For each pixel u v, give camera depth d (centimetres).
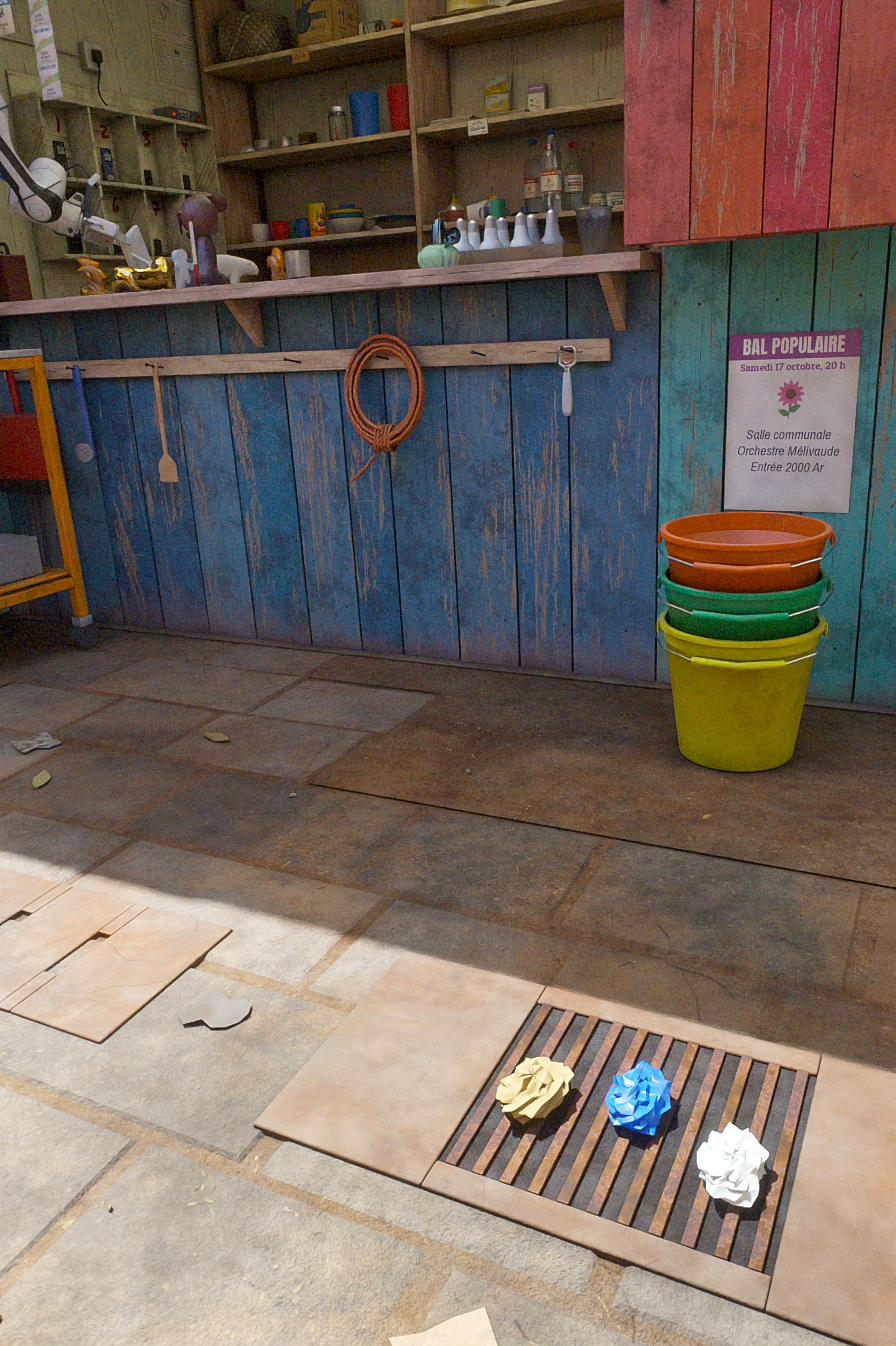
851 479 197.5
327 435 246.9
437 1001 127.1
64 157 359.7
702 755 186.6
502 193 415.3
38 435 279.0
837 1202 95.9
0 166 256.2
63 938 145.2
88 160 367.0
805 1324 84.8
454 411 230.0
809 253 188.4
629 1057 115.8
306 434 249.5
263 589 271.0
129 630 293.9
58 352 276.3
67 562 272.0
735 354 199.4
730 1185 95.7
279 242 430.3
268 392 250.4
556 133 398.6
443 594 247.0
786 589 171.3
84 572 298.9
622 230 399.3
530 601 237.1
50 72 260.9
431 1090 112.6
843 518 200.5
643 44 172.7
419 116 391.4
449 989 129.3
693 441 208.6
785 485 203.1
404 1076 114.9
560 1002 125.6
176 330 256.7
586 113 368.1
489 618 243.2
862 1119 105.3
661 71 172.8
